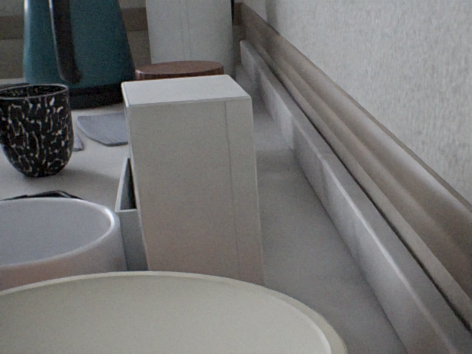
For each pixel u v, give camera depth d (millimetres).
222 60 1096
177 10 1048
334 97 649
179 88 439
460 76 373
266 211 683
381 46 512
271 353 301
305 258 584
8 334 316
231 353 301
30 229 525
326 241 615
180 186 423
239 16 1471
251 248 446
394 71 487
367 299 517
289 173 786
